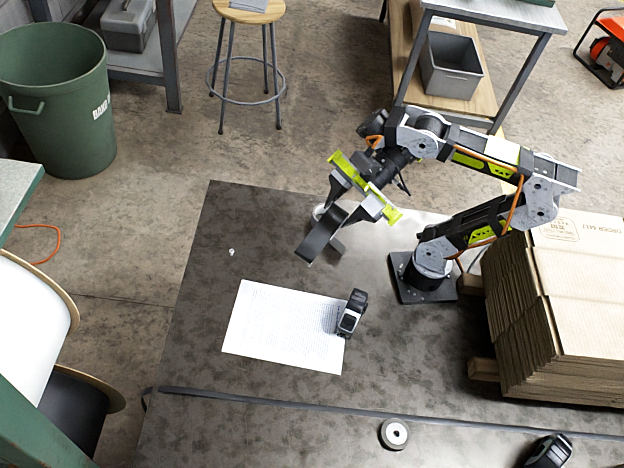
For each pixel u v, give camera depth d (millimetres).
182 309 1027
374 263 1176
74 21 2774
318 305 1083
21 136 2407
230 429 895
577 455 961
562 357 811
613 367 836
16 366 693
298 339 1026
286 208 1239
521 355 919
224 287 1075
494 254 1109
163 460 846
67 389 1092
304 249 906
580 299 872
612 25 3487
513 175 811
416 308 1117
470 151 811
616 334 837
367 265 1169
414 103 2633
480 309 1141
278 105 2610
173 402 909
